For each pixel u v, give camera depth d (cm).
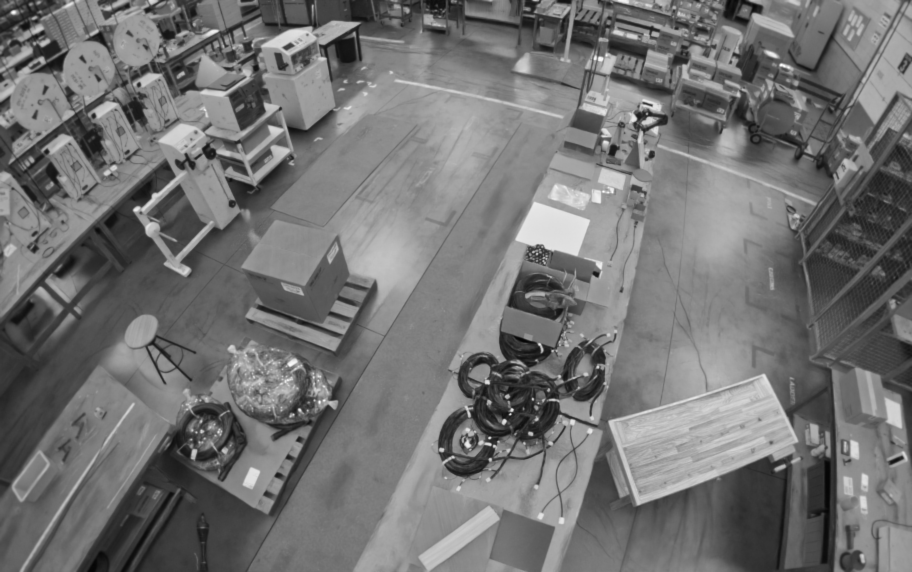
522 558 191.0
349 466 299.1
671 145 570.5
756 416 237.5
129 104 483.5
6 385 291.7
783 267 432.4
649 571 253.4
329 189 488.5
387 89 643.4
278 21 830.1
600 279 279.3
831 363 348.0
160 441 217.1
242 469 280.1
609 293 272.1
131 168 404.4
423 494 210.9
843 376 248.1
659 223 467.1
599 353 256.8
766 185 527.6
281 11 826.7
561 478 217.1
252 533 262.6
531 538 197.3
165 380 332.0
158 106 429.3
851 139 506.1
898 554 165.5
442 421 236.7
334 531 268.8
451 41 774.3
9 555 157.6
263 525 267.0
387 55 730.2
